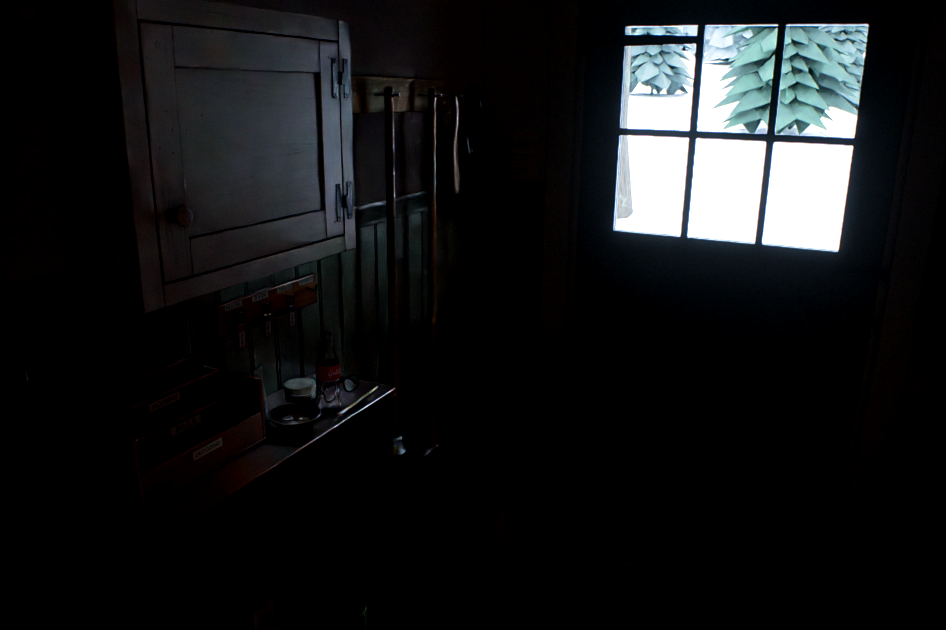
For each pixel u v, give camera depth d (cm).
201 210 116.1
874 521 217.0
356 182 182.7
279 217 133.4
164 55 104.3
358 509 204.5
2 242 103.4
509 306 255.7
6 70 100.2
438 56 210.8
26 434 87.3
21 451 87.3
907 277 196.7
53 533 90.3
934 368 199.3
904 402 206.6
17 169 103.9
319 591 170.5
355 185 182.5
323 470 186.3
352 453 197.8
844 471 219.2
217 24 112.5
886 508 216.2
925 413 204.8
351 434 196.1
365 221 187.6
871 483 214.7
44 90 105.9
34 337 109.9
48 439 89.0
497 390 266.6
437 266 227.9
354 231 154.5
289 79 130.5
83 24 98.6
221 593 156.7
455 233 236.1
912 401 204.0
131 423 122.5
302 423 143.2
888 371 204.9
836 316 205.5
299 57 131.0
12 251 105.0
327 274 176.7
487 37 234.5
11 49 100.4
